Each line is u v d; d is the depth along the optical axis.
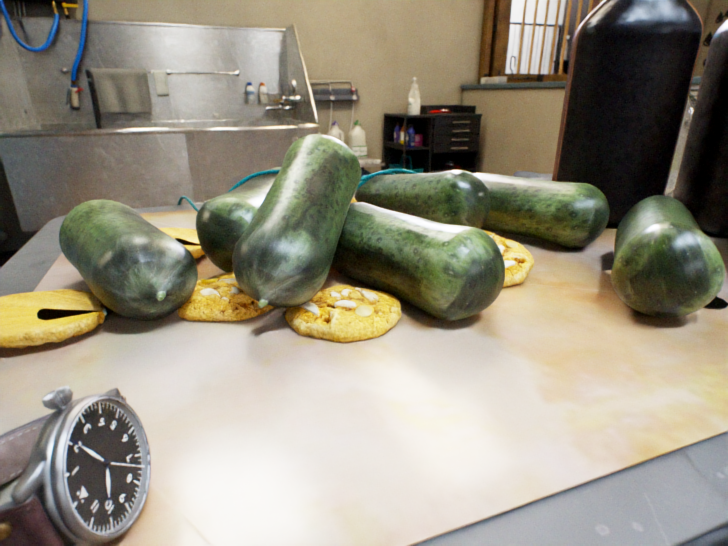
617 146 0.424
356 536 0.139
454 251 0.244
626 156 0.425
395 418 0.189
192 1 2.773
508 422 0.187
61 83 2.642
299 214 0.256
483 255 0.246
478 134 3.290
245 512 0.147
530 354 0.236
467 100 3.539
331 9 3.061
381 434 0.180
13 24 2.481
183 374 0.219
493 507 0.148
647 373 0.220
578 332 0.257
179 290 0.252
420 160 3.369
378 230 0.289
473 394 0.204
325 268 0.253
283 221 0.250
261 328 0.262
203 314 0.268
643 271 0.254
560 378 0.216
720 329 0.261
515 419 0.189
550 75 3.736
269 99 2.962
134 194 2.374
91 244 0.263
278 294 0.242
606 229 0.454
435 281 0.248
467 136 3.264
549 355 0.235
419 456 0.169
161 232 0.272
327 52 3.144
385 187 0.410
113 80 2.674
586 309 0.285
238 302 0.272
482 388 0.208
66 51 2.600
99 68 2.681
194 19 2.808
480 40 3.505
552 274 0.340
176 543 0.137
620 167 0.430
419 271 0.257
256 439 0.178
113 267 0.236
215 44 2.848
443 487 0.156
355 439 0.178
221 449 0.173
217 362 0.229
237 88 2.976
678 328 0.262
